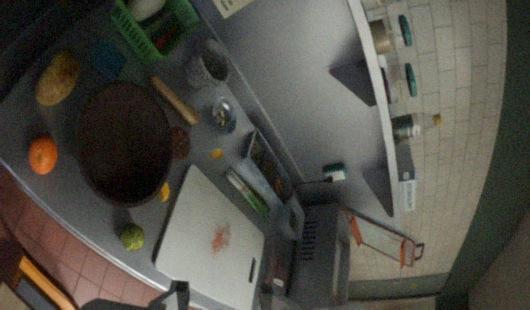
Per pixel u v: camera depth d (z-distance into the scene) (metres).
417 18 0.498
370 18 0.550
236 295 0.761
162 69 0.608
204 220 0.685
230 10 0.648
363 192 1.185
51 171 0.330
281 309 0.164
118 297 1.129
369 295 2.789
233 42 0.741
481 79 0.523
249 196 0.892
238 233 0.814
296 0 0.584
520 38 0.318
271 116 0.964
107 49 0.430
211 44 0.671
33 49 0.318
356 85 0.617
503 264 1.175
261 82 0.848
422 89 0.668
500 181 0.789
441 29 0.484
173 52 0.646
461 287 2.003
